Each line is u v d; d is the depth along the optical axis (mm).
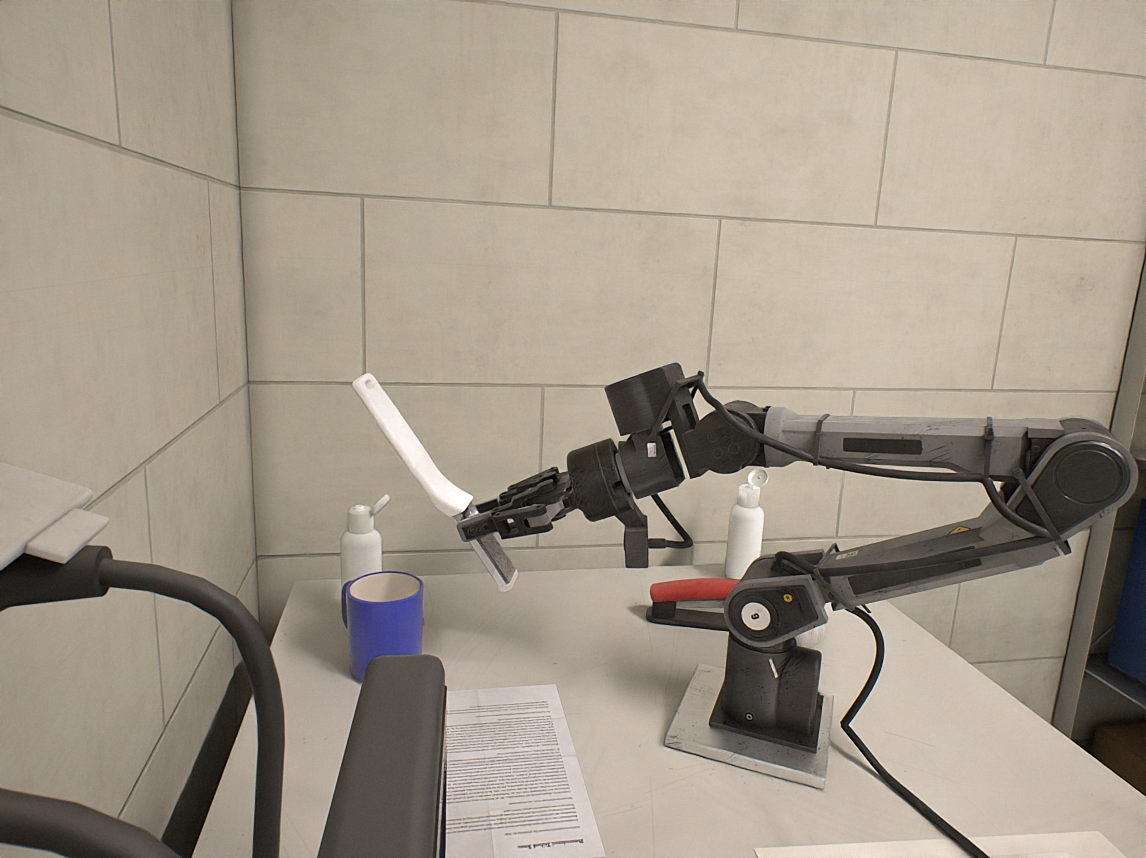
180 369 727
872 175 1129
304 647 856
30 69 445
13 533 189
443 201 1015
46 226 465
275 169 966
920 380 1220
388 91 973
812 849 593
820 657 711
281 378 1022
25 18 439
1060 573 1363
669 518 787
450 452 1090
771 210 1109
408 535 1104
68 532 199
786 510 1222
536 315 1073
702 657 875
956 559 587
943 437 608
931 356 1215
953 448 606
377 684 402
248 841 576
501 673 822
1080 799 666
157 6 660
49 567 197
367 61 960
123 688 588
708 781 667
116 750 575
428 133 993
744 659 711
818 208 1123
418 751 351
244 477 995
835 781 675
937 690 829
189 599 208
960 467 607
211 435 836
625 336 1106
